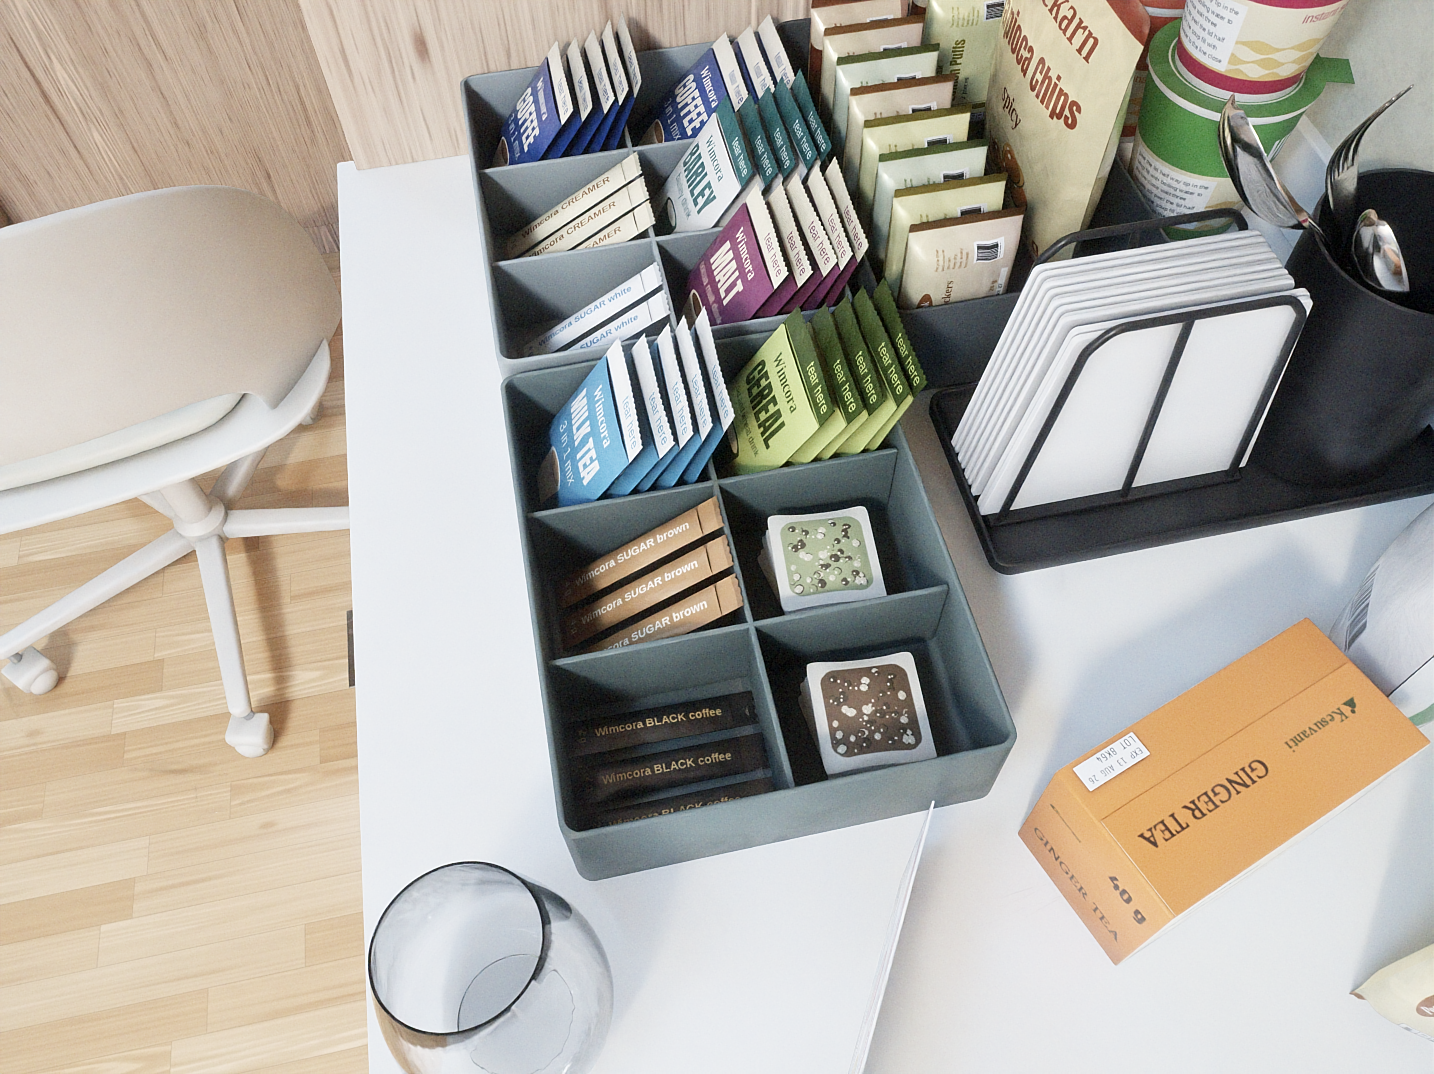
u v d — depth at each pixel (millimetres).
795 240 596
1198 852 423
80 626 1577
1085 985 470
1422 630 460
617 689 528
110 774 1457
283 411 1215
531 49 711
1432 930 480
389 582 582
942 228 562
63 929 1352
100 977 1321
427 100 725
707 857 502
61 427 1028
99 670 1539
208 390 1116
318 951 1333
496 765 527
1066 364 496
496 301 625
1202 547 586
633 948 481
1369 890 490
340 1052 1273
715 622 562
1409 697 490
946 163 594
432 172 756
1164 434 561
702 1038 462
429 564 588
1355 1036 458
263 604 1591
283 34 1639
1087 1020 463
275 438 1201
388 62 698
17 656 1479
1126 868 424
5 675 1477
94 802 1437
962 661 515
